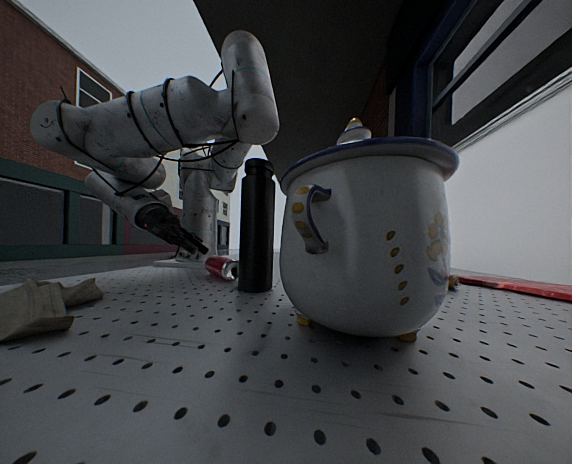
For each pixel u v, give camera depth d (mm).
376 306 114
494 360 132
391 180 114
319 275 127
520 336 171
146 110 289
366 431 78
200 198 577
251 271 285
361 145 111
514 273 548
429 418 85
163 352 128
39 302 180
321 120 2674
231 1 1386
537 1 651
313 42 1647
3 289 263
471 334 172
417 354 136
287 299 261
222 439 73
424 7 1085
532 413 90
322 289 127
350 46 1670
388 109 1665
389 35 1573
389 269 110
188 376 106
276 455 68
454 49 1028
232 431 76
